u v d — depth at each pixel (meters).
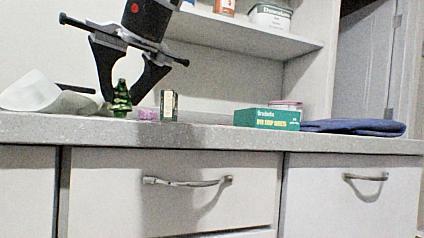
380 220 0.523
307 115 0.965
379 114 1.660
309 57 0.973
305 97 0.983
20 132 0.254
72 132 0.272
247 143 0.360
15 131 0.252
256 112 0.509
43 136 0.262
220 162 0.369
